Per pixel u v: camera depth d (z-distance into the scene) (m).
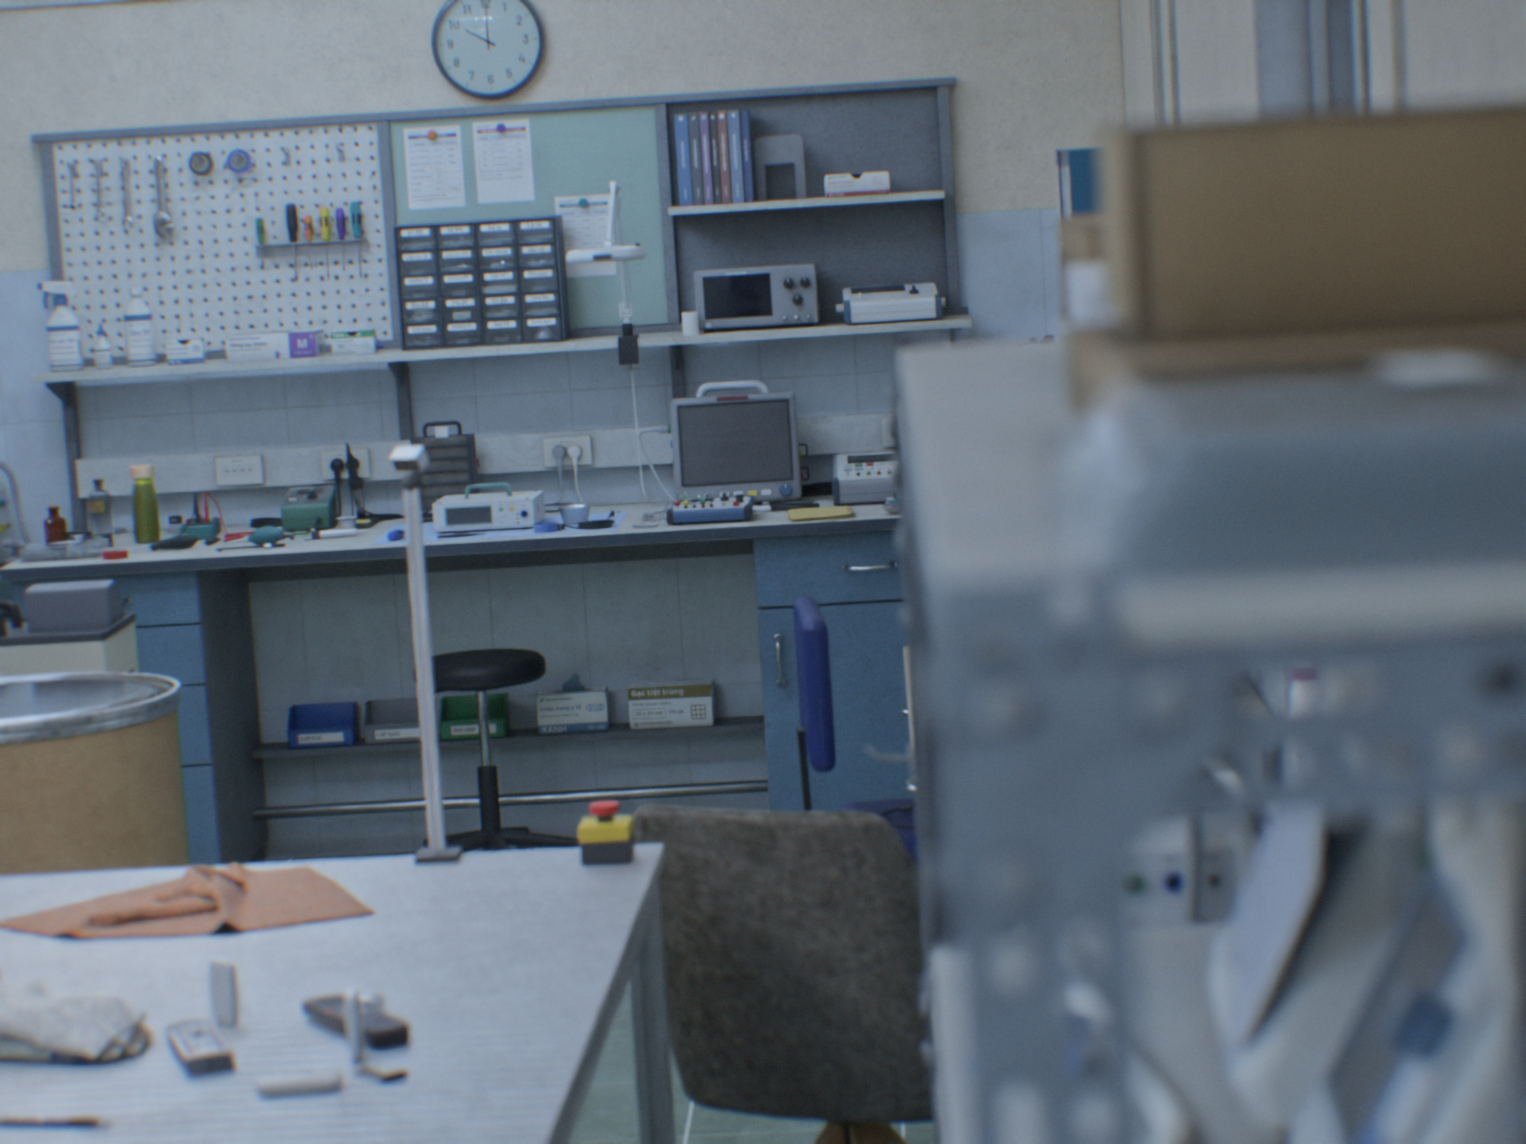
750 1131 6.448
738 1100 5.104
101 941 4.487
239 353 8.910
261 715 9.287
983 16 9.010
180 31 9.078
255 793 9.138
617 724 9.205
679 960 5.083
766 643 8.505
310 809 9.090
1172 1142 2.011
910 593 2.588
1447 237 1.514
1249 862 3.436
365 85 9.080
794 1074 5.038
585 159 9.050
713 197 8.891
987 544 1.312
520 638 9.240
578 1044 3.813
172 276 9.118
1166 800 1.119
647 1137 4.899
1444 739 1.118
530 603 9.228
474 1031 3.899
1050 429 1.804
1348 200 1.514
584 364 9.148
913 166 9.044
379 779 9.298
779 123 9.042
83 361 8.973
